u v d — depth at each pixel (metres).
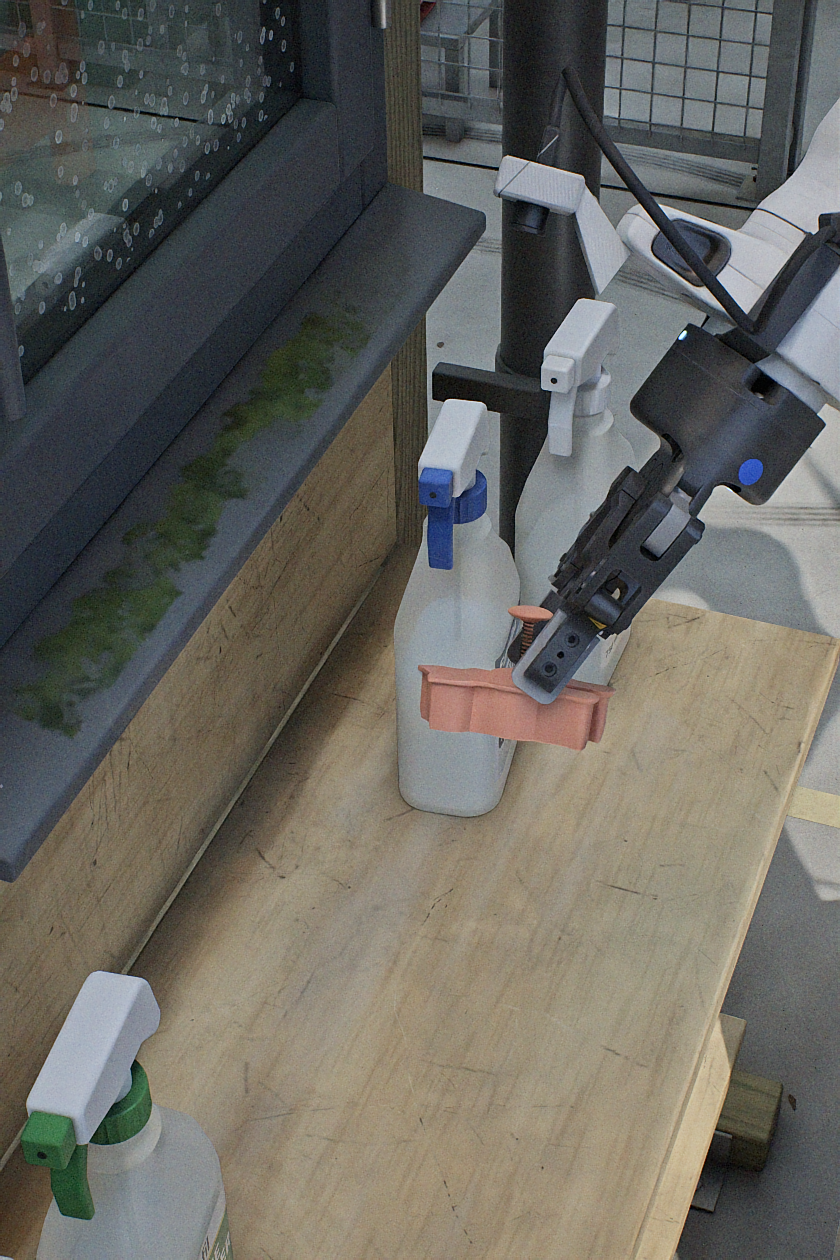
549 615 0.899
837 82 3.495
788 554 2.480
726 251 0.845
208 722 1.221
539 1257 1.029
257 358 1.144
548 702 0.879
